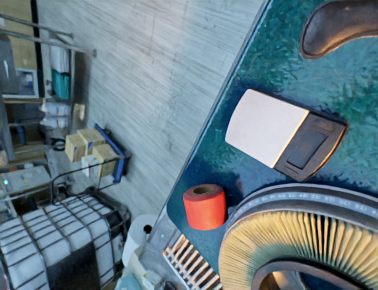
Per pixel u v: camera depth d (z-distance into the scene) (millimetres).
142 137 1913
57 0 2438
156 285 490
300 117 175
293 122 179
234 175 260
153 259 515
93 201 2678
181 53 1380
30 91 3440
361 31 154
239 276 228
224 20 1127
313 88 182
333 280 153
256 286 202
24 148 3948
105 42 1974
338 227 157
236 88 232
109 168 2071
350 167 178
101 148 1998
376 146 164
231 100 240
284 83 197
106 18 1871
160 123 1692
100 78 2198
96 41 2080
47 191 3983
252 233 202
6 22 2740
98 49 2090
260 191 231
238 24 1080
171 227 430
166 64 1496
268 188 224
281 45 192
